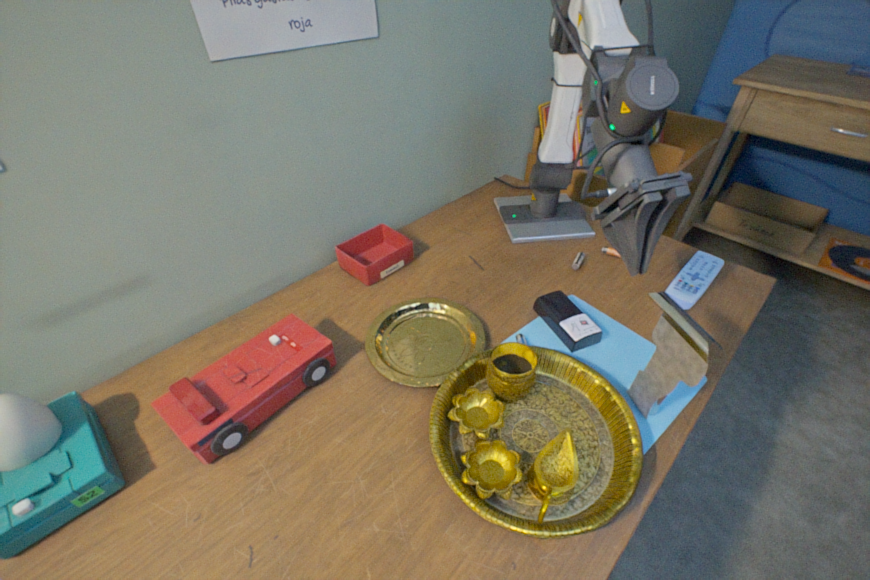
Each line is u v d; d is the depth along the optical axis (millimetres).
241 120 587
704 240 2267
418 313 729
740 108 1604
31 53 413
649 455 541
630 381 623
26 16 400
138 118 501
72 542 459
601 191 500
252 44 550
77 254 523
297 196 713
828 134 1469
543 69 1053
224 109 565
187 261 629
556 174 849
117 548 455
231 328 704
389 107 763
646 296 775
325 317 725
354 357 659
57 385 580
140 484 507
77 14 423
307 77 626
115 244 548
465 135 957
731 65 1988
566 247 891
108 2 435
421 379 608
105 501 492
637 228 493
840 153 1487
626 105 440
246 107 584
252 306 745
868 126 1390
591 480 510
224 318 725
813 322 1800
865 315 1836
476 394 585
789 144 1990
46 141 452
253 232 685
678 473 1295
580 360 653
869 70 1610
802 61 1755
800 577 1090
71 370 584
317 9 588
